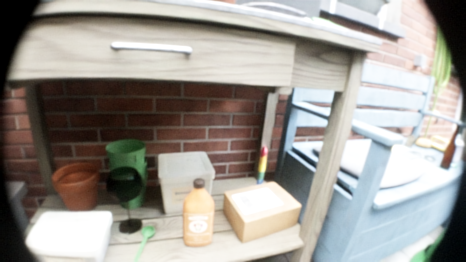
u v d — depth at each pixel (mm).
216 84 849
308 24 365
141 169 689
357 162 704
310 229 605
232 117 919
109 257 517
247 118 937
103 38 290
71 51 282
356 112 1002
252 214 621
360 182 544
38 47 263
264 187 770
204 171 708
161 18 313
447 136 1618
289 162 908
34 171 732
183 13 302
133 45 273
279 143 1038
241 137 962
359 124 558
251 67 375
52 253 419
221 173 996
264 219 619
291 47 384
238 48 356
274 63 385
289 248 621
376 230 626
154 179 902
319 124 954
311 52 420
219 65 357
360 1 881
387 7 1081
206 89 839
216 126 911
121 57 307
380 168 499
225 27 339
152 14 290
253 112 942
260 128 930
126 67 314
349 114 495
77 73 294
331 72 451
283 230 685
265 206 662
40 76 277
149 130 824
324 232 695
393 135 478
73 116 720
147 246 573
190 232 568
